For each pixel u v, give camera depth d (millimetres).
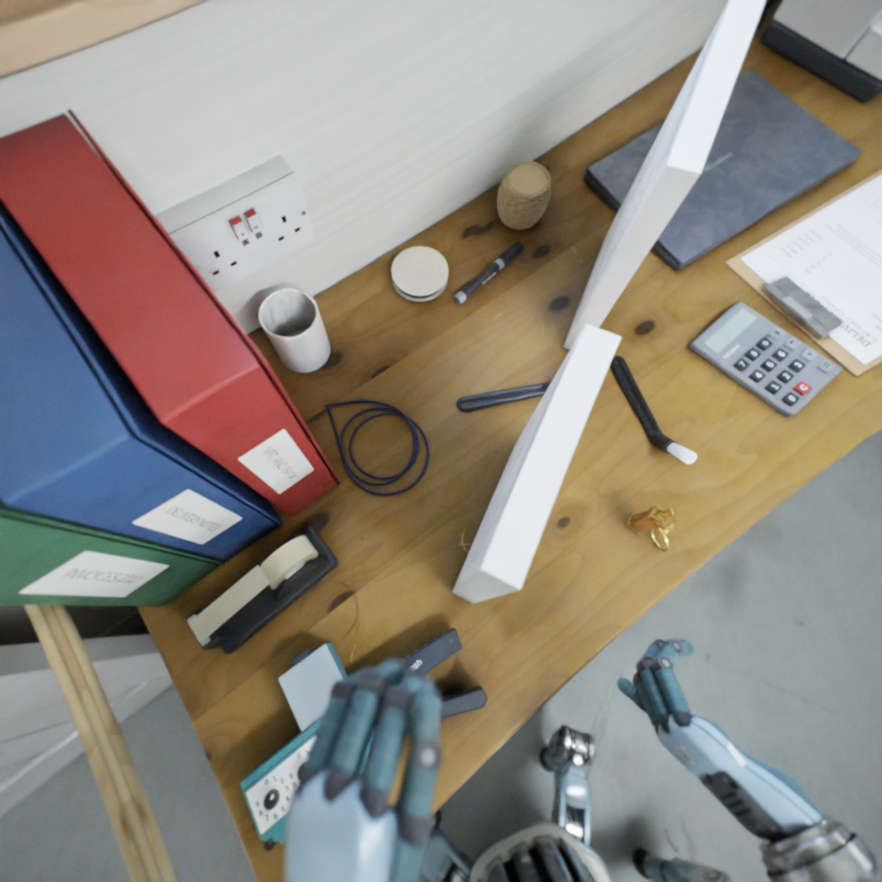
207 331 350
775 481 667
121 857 1286
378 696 268
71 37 385
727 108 858
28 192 387
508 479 470
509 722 570
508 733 567
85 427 325
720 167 819
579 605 611
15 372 338
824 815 404
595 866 1043
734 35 504
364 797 237
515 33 647
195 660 591
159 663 1137
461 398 701
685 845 1293
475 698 547
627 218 588
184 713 1376
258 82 497
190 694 580
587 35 732
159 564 506
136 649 1002
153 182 507
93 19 385
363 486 661
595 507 652
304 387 712
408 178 709
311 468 551
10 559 355
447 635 565
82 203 385
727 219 785
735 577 1499
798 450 681
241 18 454
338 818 236
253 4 452
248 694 579
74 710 425
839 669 1426
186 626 603
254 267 608
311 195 628
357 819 233
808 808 390
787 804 390
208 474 425
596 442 684
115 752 417
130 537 434
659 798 1321
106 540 409
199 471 406
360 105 579
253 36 468
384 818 236
